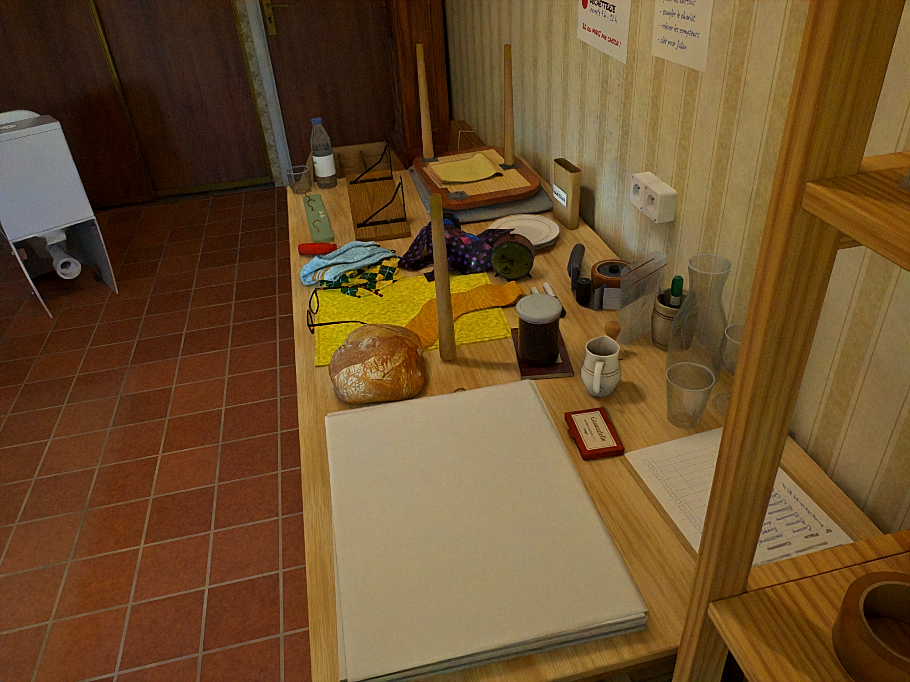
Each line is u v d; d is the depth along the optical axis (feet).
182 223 13.136
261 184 14.619
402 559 3.071
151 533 6.714
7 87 12.472
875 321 3.077
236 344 9.465
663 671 4.052
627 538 3.218
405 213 6.225
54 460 7.688
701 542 2.113
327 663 2.785
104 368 9.163
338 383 4.095
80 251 11.877
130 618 5.927
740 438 1.789
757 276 1.595
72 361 9.351
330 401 4.214
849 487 3.435
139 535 6.701
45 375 9.107
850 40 1.254
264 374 8.833
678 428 3.828
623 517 3.324
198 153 13.945
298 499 6.976
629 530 3.256
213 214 13.421
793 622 2.073
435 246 4.025
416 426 3.821
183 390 8.647
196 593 6.102
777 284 1.531
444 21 10.815
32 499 7.198
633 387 4.154
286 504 6.929
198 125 13.664
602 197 5.862
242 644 5.659
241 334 9.675
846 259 3.186
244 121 13.819
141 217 13.509
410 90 10.852
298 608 5.912
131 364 9.205
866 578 2.006
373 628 2.794
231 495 7.078
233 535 6.632
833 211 1.329
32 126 9.301
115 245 12.466
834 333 3.350
